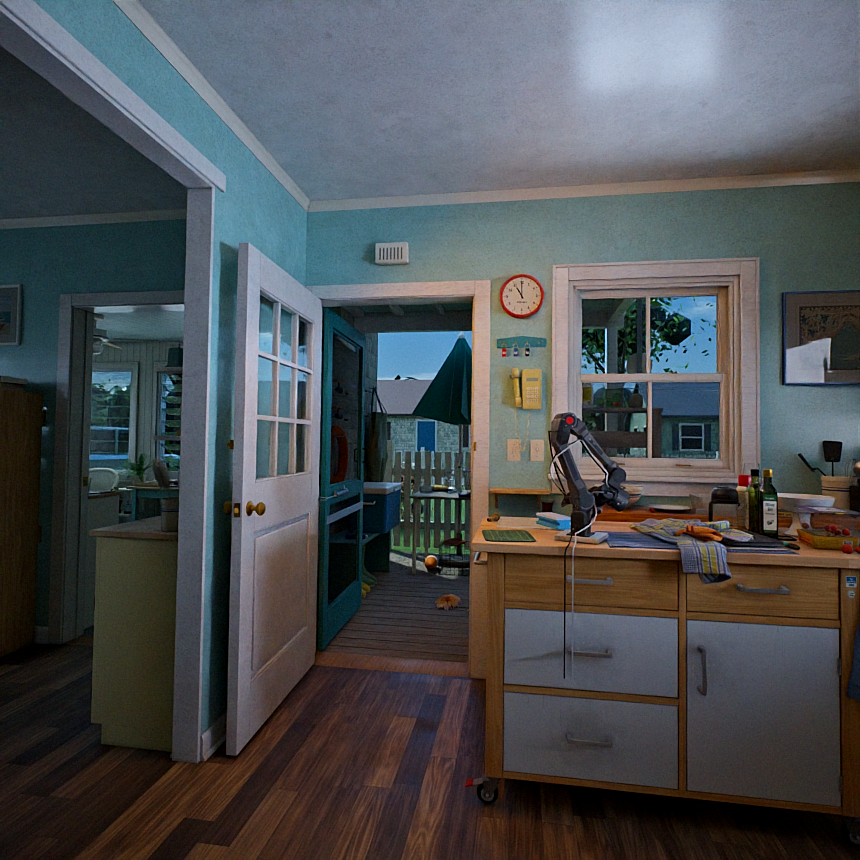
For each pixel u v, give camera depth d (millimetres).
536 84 2055
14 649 3139
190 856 1619
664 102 2153
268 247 2644
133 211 3252
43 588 3299
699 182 2766
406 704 2571
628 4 1675
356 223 3065
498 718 1847
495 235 2939
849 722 1681
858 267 2655
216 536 2209
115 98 1620
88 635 3410
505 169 2698
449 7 1696
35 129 2401
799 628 1715
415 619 3800
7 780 1965
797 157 2550
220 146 2215
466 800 1889
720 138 2401
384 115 2264
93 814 1794
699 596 1764
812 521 2336
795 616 1718
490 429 2909
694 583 1768
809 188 2701
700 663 1757
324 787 1949
